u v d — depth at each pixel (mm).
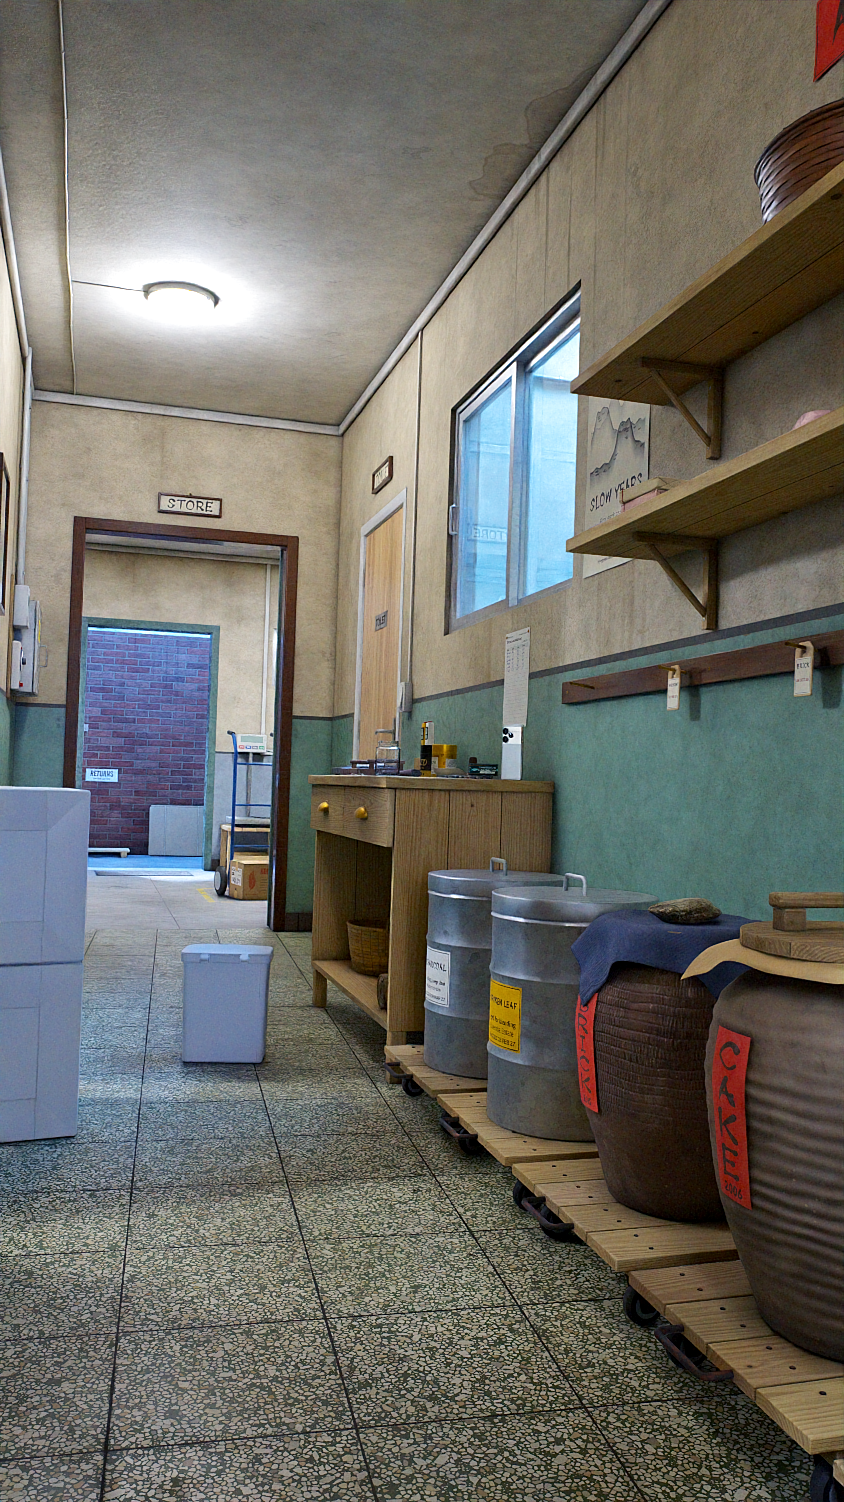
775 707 2210
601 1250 1746
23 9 2912
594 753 2992
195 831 11609
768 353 2283
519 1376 1590
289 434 6195
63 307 4774
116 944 5481
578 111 3195
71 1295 1792
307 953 5393
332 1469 1362
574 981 2260
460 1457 1394
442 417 4451
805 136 1820
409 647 4738
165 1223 2092
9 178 3747
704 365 2432
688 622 2548
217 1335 1679
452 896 2761
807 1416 1286
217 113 3341
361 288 4497
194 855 11556
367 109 3297
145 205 3896
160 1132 2623
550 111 3278
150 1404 1489
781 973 1427
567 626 3198
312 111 3316
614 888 2849
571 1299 1835
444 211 3871
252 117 3356
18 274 4470
